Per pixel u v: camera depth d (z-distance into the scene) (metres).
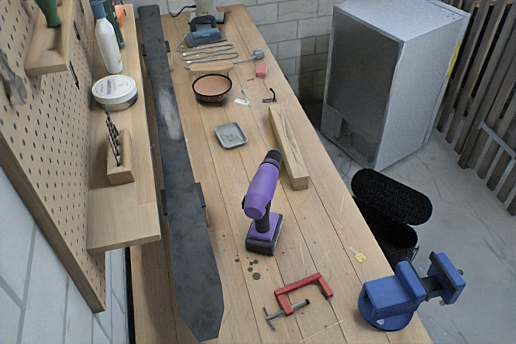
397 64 1.994
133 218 0.741
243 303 1.009
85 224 0.726
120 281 1.024
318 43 2.733
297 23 2.601
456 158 2.594
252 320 0.979
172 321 0.983
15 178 0.505
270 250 1.078
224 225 1.175
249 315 0.988
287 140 1.333
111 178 0.783
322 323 0.968
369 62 2.142
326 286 1.018
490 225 2.234
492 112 2.198
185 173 1.176
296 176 1.221
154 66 1.576
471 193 2.393
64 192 0.642
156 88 1.474
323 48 2.768
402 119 2.304
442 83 2.324
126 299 1.052
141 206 0.760
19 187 0.515
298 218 1.184
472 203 2.342
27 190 0.521
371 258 1.085
